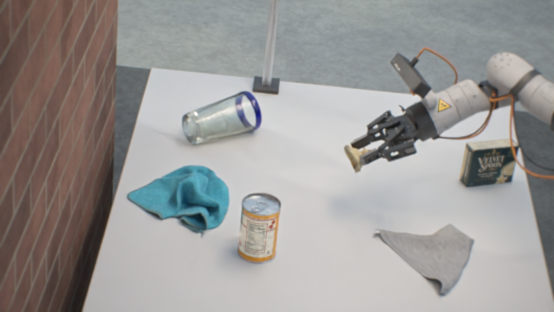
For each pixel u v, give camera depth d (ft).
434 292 7.731
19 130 6.091
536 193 13.384
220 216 8.104
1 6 5.458
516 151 8.762
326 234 8.147
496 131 9.483
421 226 8.323
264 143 9.030
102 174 8.928
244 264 7.795
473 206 8.584
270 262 7.837
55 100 6.903
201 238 7.984
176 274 7.647
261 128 9.204
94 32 7.915
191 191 8.162
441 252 8.032
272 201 7.787
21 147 6.179
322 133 9.223
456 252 8.025
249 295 7.540
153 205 8.221
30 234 6.639
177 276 7.631
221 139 9.022
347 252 8.001
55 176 7.157
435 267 7.920
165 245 7.886
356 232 8.197
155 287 7.522
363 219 8.330
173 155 8.783
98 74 8.256
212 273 7.688
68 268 7.949
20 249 6.429
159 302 7.406
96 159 8.578
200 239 7.974
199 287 7.561
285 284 7.662
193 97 9.498
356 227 8.245
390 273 7.854
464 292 7.759
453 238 8.080
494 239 8.274
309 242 8.055
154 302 7.402
